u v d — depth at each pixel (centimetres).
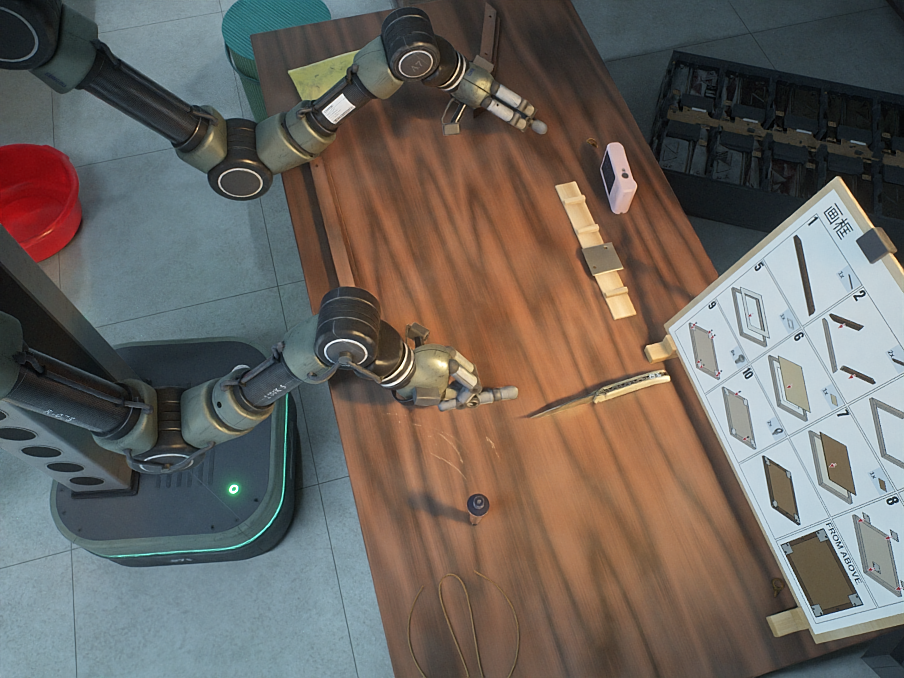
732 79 224.2
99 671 158.3
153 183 220.8
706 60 225.6
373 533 91.7
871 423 76.2
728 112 217.6
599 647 85.8
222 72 242.8
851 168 206.5
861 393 77.0
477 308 107.1
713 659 85.3
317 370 83.2
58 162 208.9
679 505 93.7
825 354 80.5
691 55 226.8
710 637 86.4
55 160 209.3
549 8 137.6
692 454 96.9
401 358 86.0
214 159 108.3
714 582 89.3
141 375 163.0
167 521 147.9
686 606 88.0
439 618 87.1
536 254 111.6
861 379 76.9
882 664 90.8
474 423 98.7
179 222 214.2
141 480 151.8
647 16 257.3
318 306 107.0
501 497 94.0
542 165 119.8
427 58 98.7
